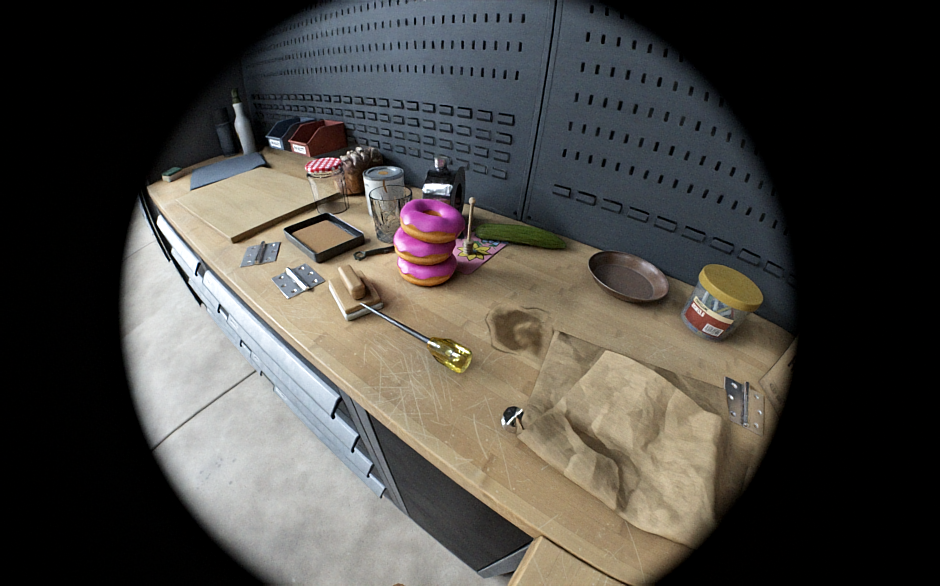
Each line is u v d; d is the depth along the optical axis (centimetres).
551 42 45.5
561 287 51.2
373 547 93.3
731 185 41.1
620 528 24.5
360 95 75.8
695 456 26.3
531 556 23.1
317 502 102.7
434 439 30.8
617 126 47.1
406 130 73.8
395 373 36.7
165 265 210.6
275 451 115.5
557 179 58.7
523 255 58.5
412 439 31.0
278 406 130.9
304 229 60.8
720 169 41.0
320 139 81.0
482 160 66.3
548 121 53.4
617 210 54.5
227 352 151.7
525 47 48.0
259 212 66.2
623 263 56.5
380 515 101.3
